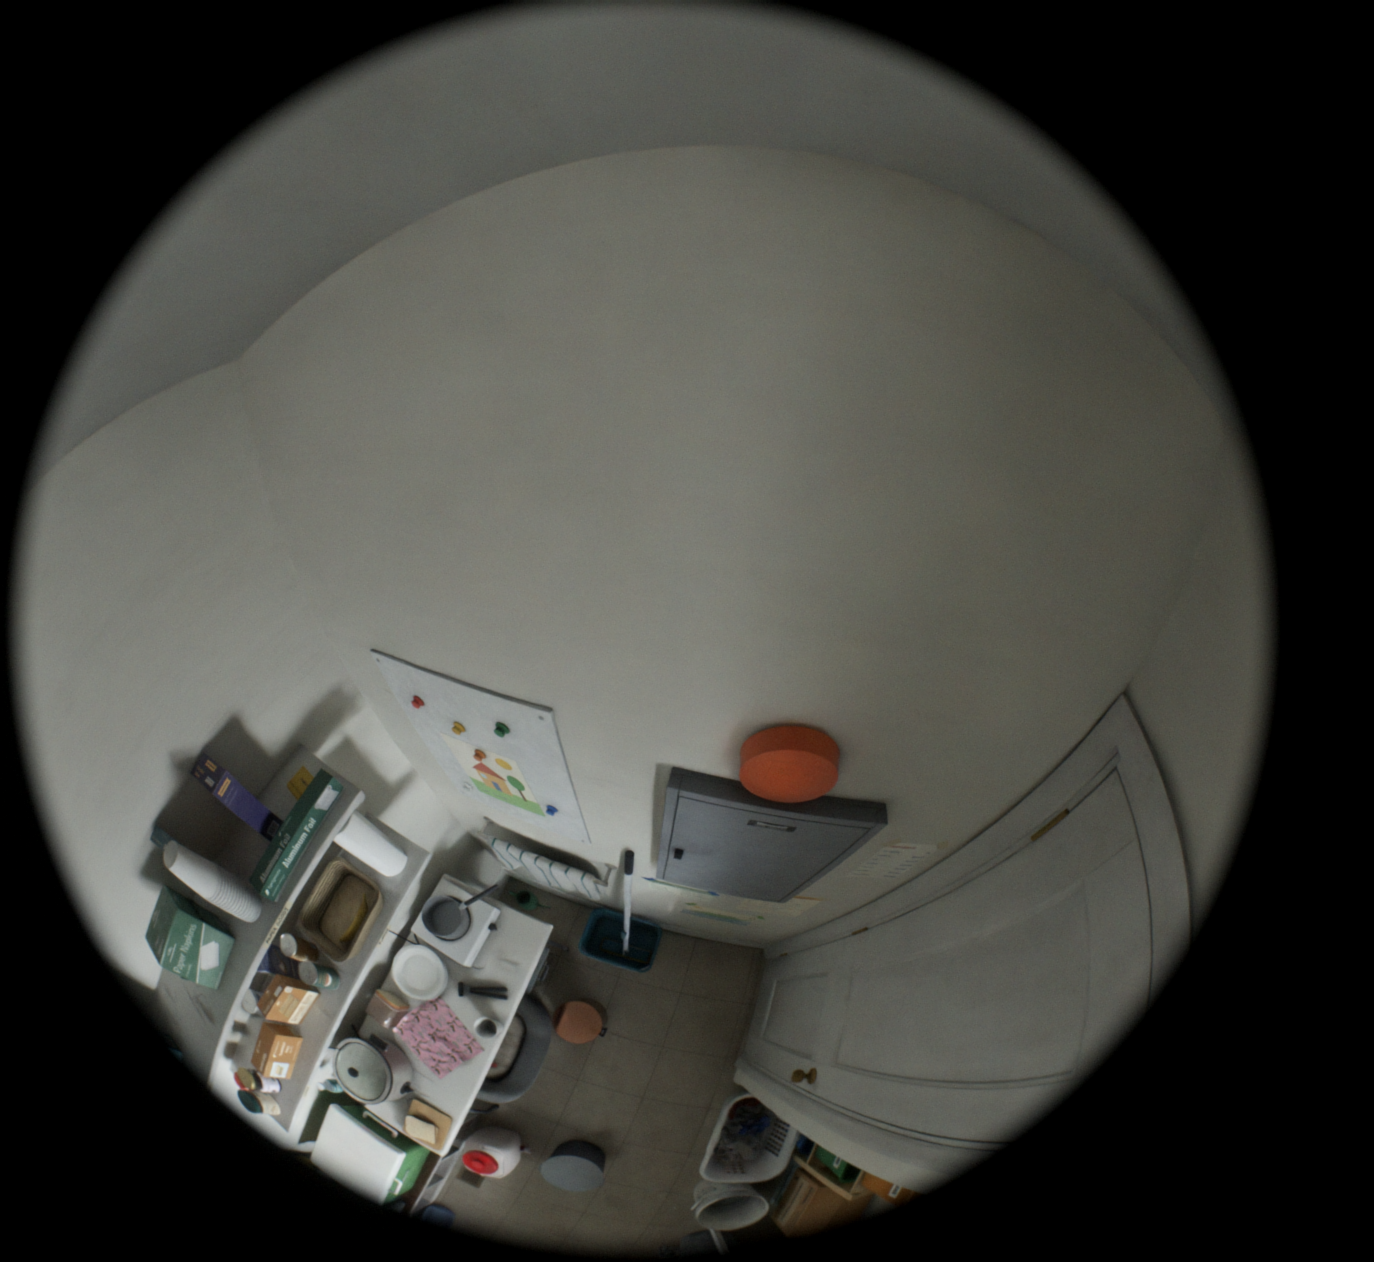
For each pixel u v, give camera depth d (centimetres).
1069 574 21.7
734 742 49.5
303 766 61.6
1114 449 13.1
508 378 28.9
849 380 21.9
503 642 51.2
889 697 37.5
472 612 49.5
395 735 96.0
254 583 52.2
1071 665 26.0
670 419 28.0
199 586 38.9
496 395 30.2
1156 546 13.7
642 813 71.7
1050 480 18.7
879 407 22.2
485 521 39.5
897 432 22.8
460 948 93.6
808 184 12.9
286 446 41.4
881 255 14.9
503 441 33.0
